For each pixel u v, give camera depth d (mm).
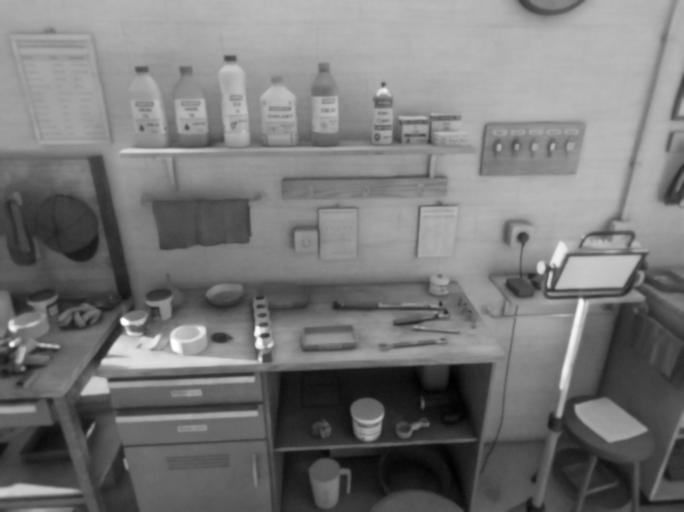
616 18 1459
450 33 1445
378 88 1497
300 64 1453
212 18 1387
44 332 1482
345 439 1560
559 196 1688
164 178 1569
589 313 1824
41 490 1415
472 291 1825
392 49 1453
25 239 1525
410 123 1448
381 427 1612
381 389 1801
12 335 1474
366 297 1670
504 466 2029
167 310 1511
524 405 2081
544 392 2058
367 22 1418
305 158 1572
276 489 1587
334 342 1349
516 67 1498
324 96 1358
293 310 1581
